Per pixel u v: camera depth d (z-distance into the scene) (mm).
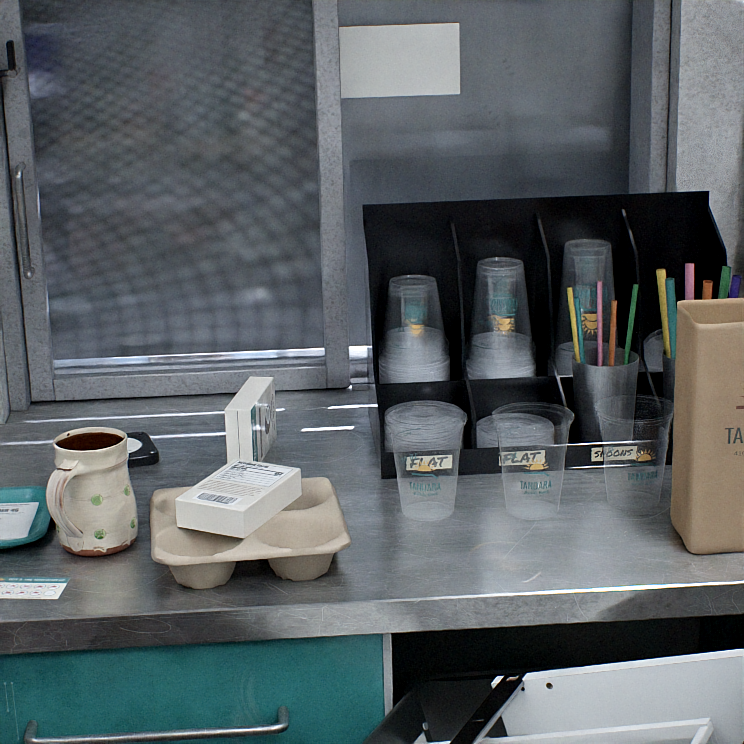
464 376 2208
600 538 1949
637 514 2013
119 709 1847
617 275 2344
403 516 2027
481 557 1907
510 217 2309
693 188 2351
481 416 2261
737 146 2337
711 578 1839
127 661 1830
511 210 2306
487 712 1763
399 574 1870
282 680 1849
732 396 1841
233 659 1837
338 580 1859
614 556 1900
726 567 1865
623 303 2329
